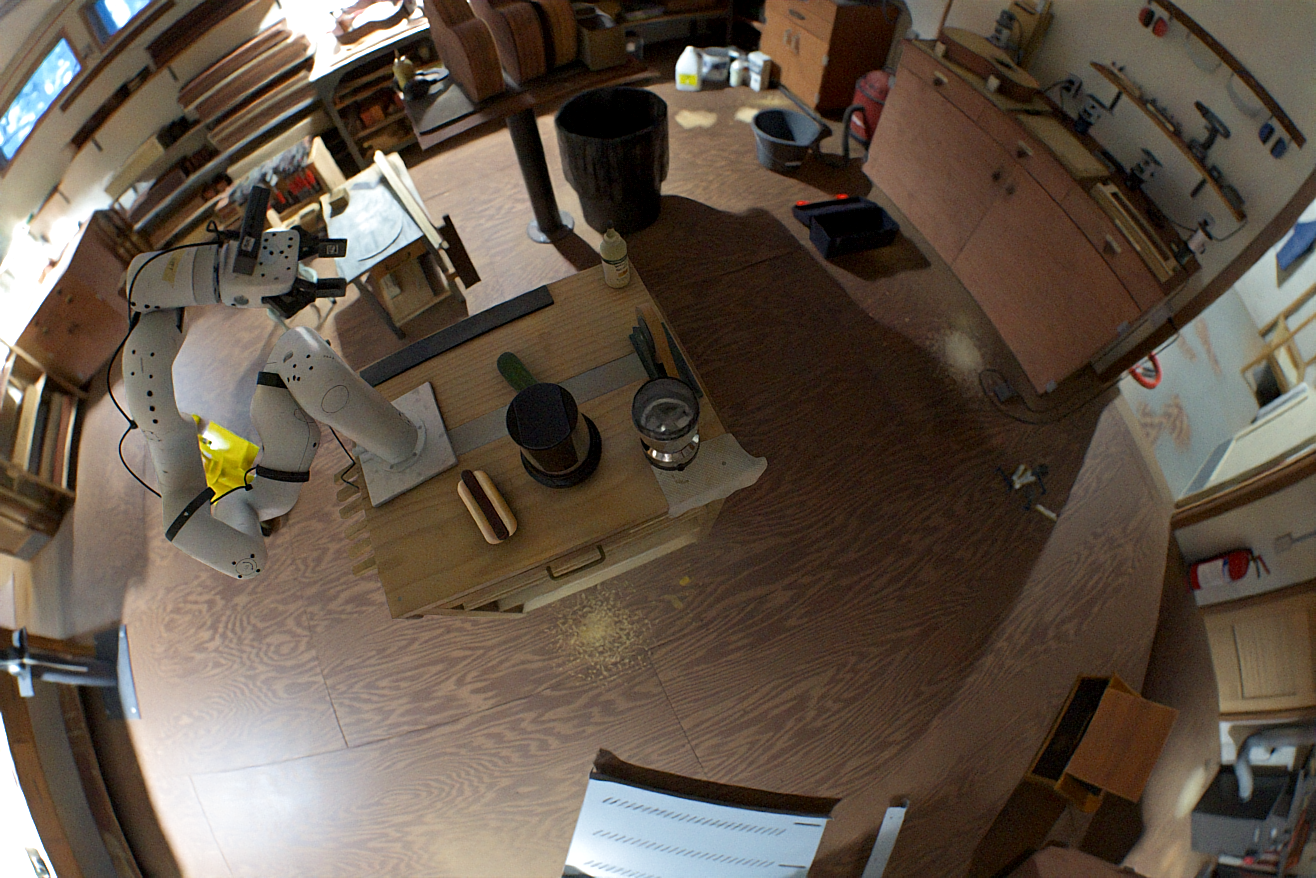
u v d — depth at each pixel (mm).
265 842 1119
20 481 1199
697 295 1951
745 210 2130
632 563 1500
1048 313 1484
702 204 2147
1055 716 1282
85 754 924
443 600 792
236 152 2029
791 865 1174
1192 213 947
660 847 1222
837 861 1174
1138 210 1071
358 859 1154
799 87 2361
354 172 2429
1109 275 1133
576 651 1482
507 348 956
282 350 595
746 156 2285
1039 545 1535
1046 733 1262
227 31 1317
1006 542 1550
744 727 1380
